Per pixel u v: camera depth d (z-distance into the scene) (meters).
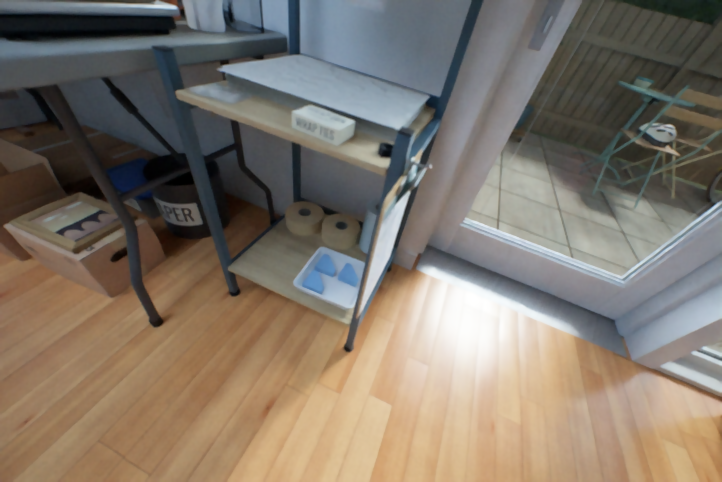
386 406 0.830
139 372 0.772
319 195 1.205
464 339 1.050
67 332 0.810
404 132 0.409
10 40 0.392
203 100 0.511
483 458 0.781
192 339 0.863
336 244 1.014
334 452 0.726
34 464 0.610
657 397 1.029
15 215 0.875
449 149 0.880
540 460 0.805
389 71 0.806
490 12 0.651
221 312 0.944
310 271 0.927
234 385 0.794
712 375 1.116
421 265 1.291
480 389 0.923
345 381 0.859
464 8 0.663
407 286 1.187
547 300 1.283
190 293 0.973
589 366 1.070
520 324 1.155
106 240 0.832
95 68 0.440
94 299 0.894
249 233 1.234
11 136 1.404
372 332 0.998
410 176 0.484
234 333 0.901
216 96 0.536
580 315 1.253
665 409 0.999
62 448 0.636
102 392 0.724
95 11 0.447
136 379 0.759
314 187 1.188
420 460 0.749
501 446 0.812
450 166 0.912
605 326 1.234
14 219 0.805
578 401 0.958
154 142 1.397
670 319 1.046
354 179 1.085
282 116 0.528
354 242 1.047
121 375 0.759
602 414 0.941
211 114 1.123
